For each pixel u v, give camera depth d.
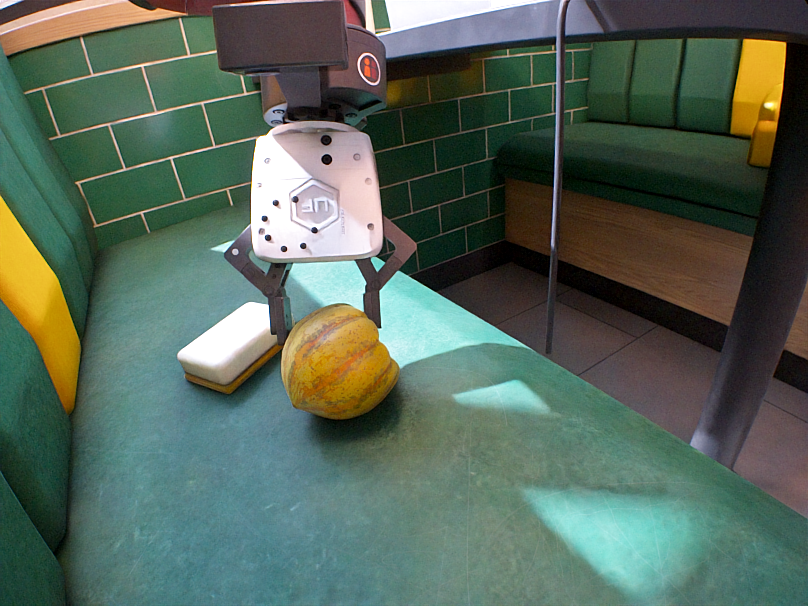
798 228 0.451
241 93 0.959
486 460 0.302
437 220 1.383
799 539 0.220
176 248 0.812
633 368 1.040
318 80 0.270
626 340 1.138
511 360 0.398
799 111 0.401
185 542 0.279
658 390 0.964
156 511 0.303
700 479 0.268
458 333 0.439
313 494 0.300
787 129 0.422
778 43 0.931
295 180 0.326
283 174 0.326
